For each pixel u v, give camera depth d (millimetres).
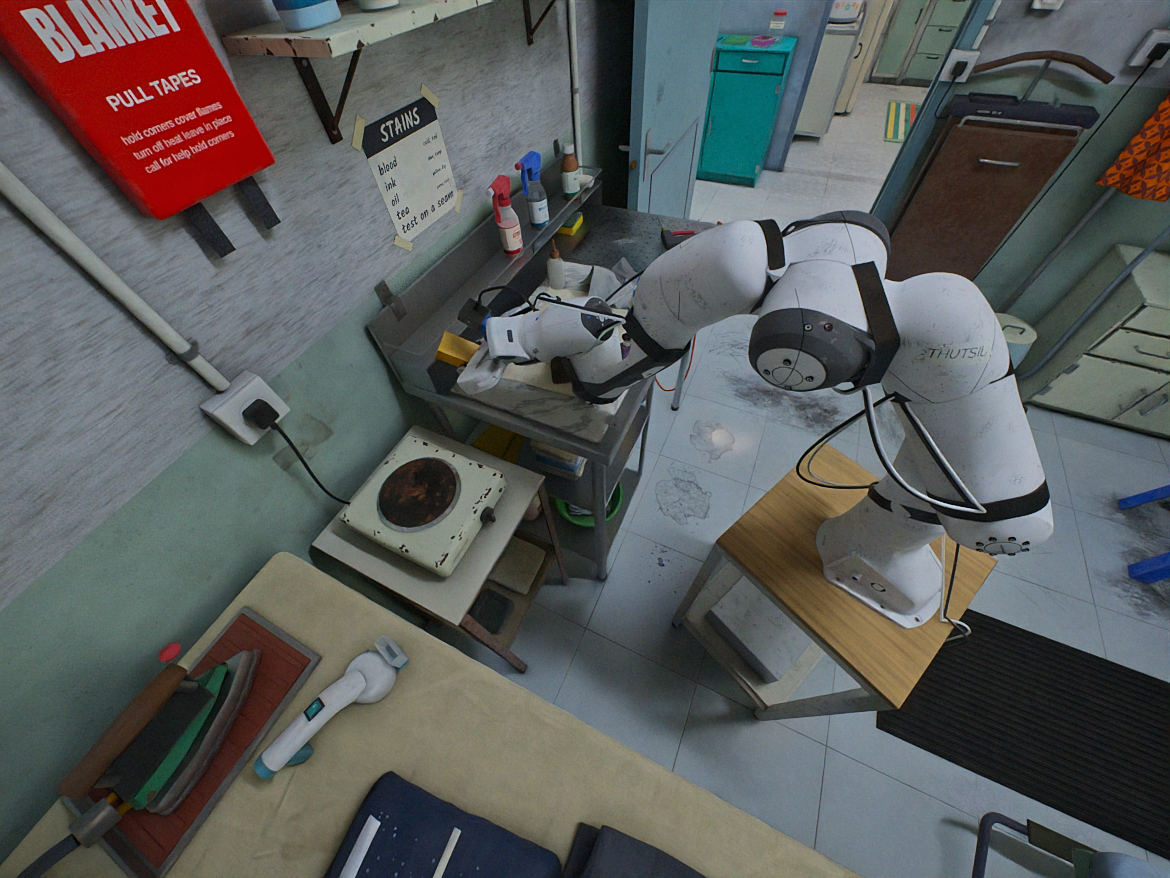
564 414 872
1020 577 1477
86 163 445
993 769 1165
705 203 3241
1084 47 1344
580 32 1200
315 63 616
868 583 743
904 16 4279
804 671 1217
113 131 430
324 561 952
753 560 810
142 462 579
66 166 433
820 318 391
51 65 380
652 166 1501
